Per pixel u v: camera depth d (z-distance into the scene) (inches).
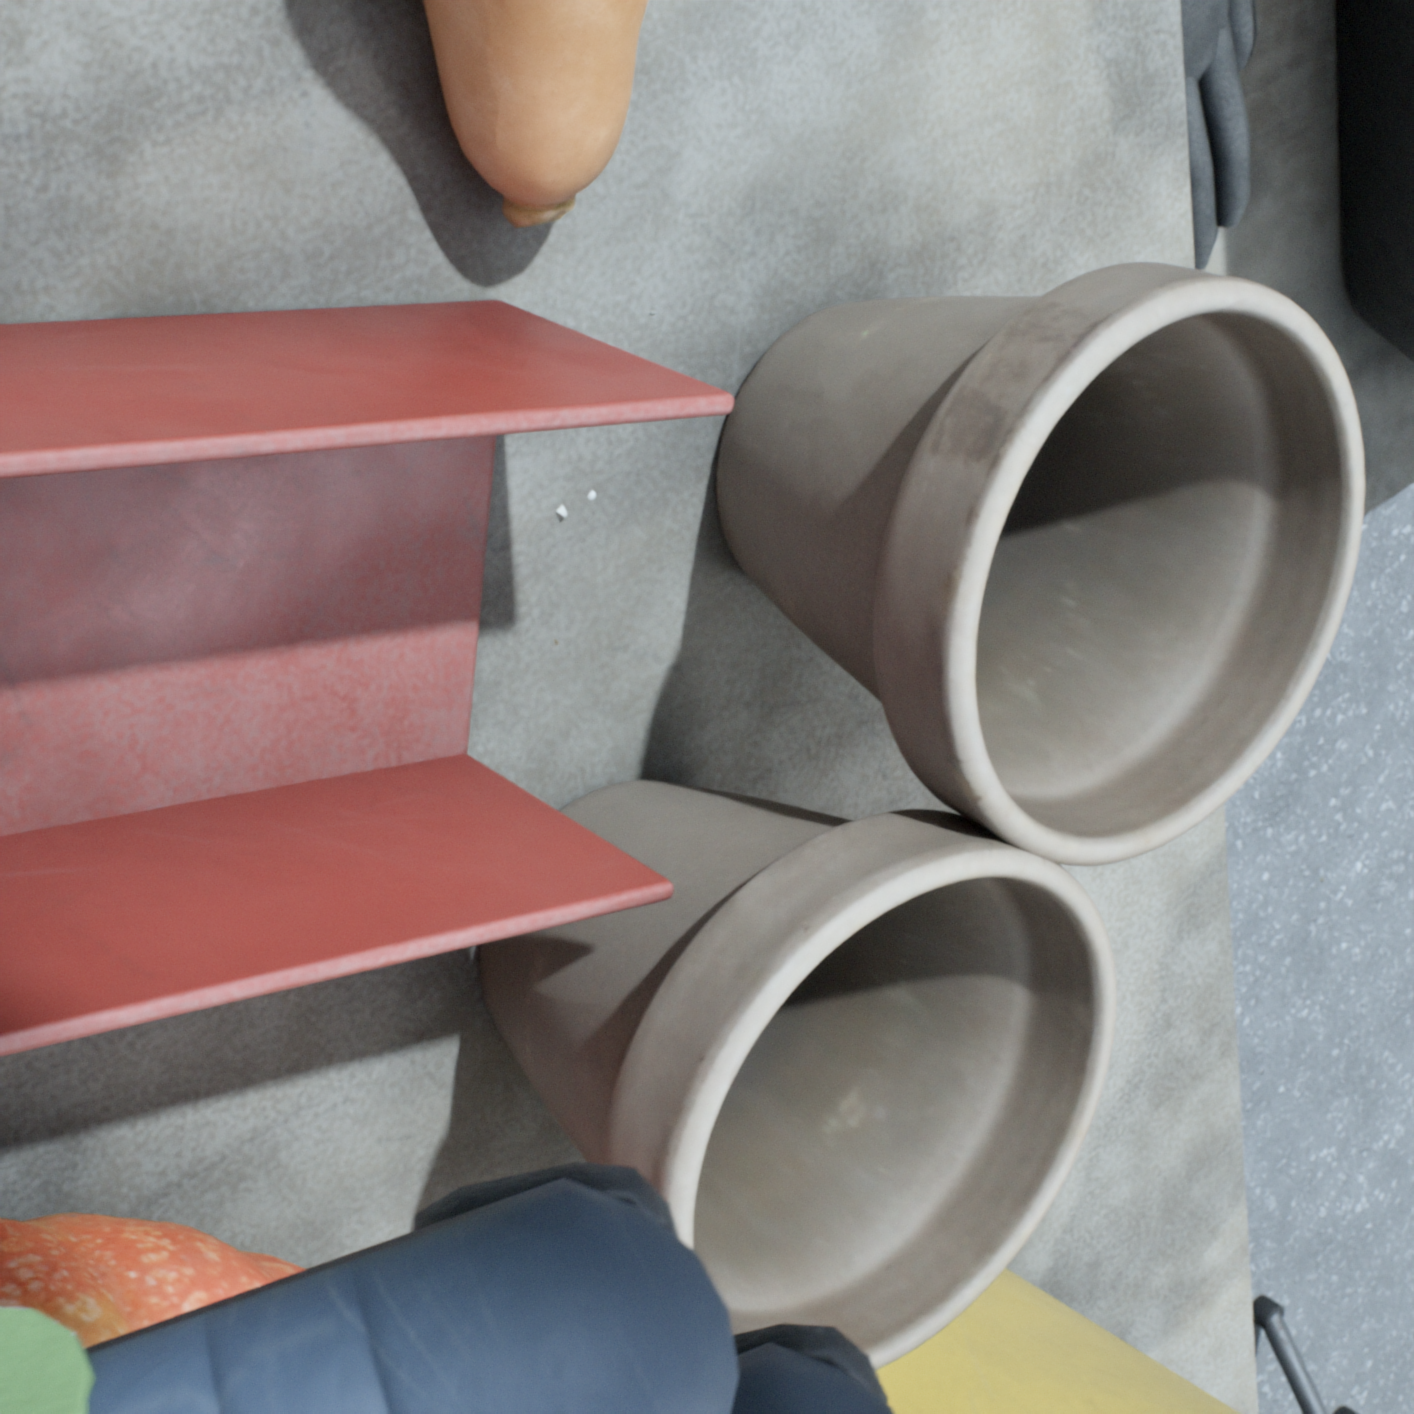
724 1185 21.45
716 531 21.64
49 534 17.47
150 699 18.42
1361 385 49.95
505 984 20.91
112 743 18.34
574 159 17.93
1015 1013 21.28
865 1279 21.01
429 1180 22.09
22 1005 15.84
